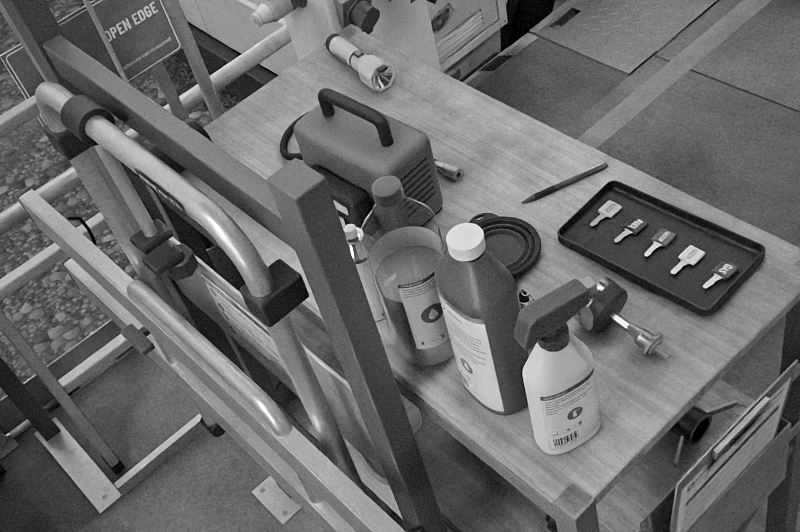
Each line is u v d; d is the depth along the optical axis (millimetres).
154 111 1238
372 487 2077
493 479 1622
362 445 1433
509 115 1614
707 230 1368
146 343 1658
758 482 1436
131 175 1575
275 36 2515
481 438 1228
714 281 1306
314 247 1026
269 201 1088
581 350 1094
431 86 1703
